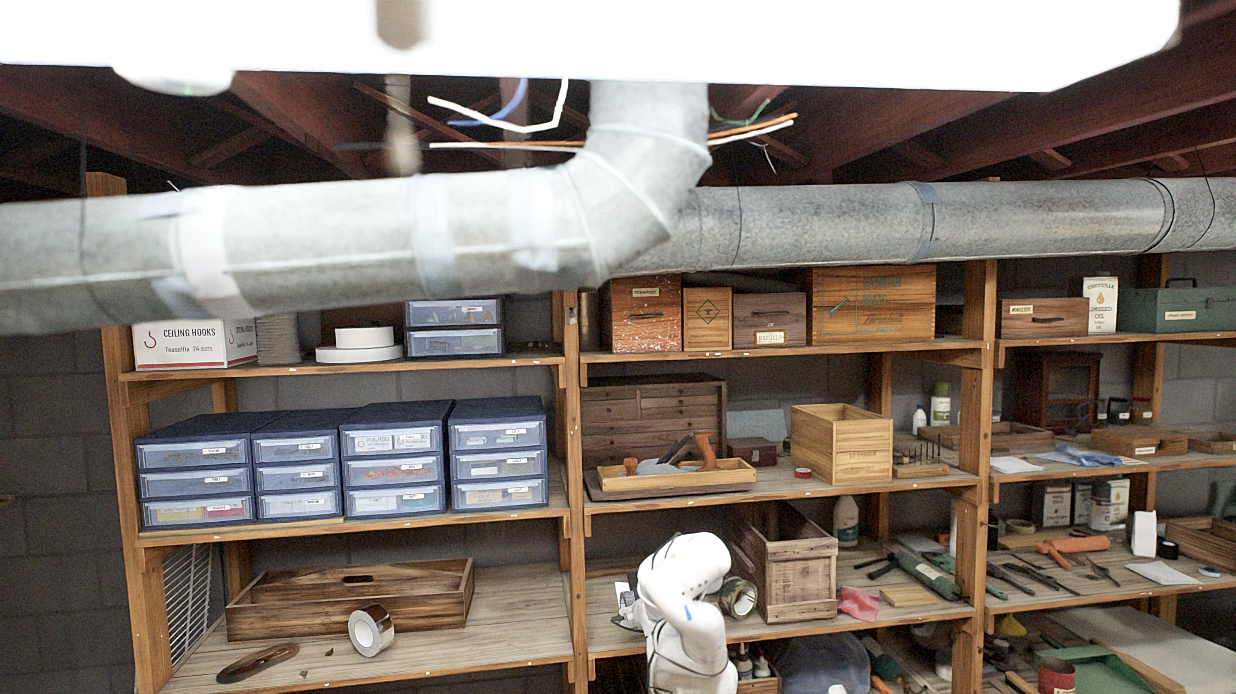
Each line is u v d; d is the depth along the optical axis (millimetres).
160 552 1580
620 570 2177
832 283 1741
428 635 1813
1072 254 1433
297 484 1580
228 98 1653
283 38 580
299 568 2023
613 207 861
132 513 1515
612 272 931
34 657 2072
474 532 2259
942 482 1824
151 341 1514
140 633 1543
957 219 1321
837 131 1517
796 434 2023
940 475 1875
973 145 1616
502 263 864
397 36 365
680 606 1088
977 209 1327
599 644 1747
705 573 1128
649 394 1971
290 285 837
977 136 1601
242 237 807
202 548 2122
